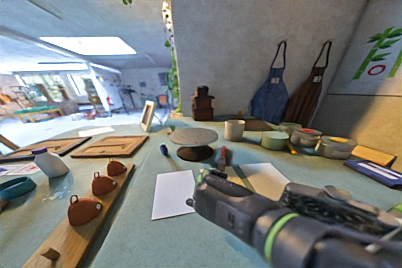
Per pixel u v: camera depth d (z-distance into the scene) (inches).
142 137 29.32
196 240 8.34
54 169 16.93
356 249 3.23
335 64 41.95
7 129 144.17
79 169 19.01
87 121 169.68
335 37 37.90
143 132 34.85
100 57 160.22
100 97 180.36
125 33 96.52
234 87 42.55
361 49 36.32
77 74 242.15
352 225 5.72
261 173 14.46
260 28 34.97
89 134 34.68
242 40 35.99
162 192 12.29
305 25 35.64
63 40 119.45
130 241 8.42
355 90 38.50
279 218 4.32
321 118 49.13
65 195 14.25
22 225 11.14
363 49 35.93
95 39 137.57
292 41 37.33
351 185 12.36
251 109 46.51
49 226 10.97
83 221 10.47
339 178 13.34
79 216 10.29
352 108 39.84
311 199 6.30
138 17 76.14
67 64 191.87
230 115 45.48
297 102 45.64
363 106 37.37
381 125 34.34
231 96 44.03
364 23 35.20
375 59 33.94
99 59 169.75
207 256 7.53
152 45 124.33
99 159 21.64
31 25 80.59
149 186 13.20
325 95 46.91
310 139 19.44
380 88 33.64
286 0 32.51
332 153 16.54
